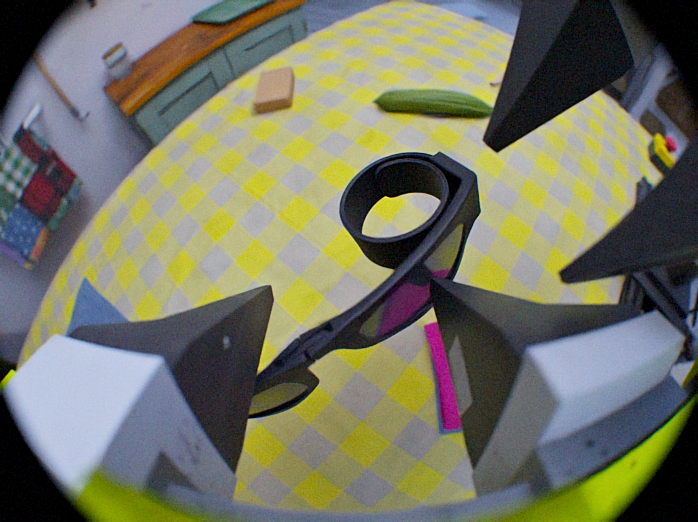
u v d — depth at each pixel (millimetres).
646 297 267
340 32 533
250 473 236
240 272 325
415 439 246
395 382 271
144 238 353
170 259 337
